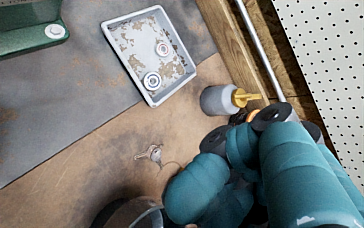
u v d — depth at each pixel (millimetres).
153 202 288
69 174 315
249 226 78
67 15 368
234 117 591
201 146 64
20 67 306
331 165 55
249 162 56
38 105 310
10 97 291
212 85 586
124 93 405
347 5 397
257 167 57
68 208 304
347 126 484
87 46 379
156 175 409
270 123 55
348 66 435
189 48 560
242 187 73
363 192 522
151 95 442
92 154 342
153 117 435
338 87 463
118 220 266
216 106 497
